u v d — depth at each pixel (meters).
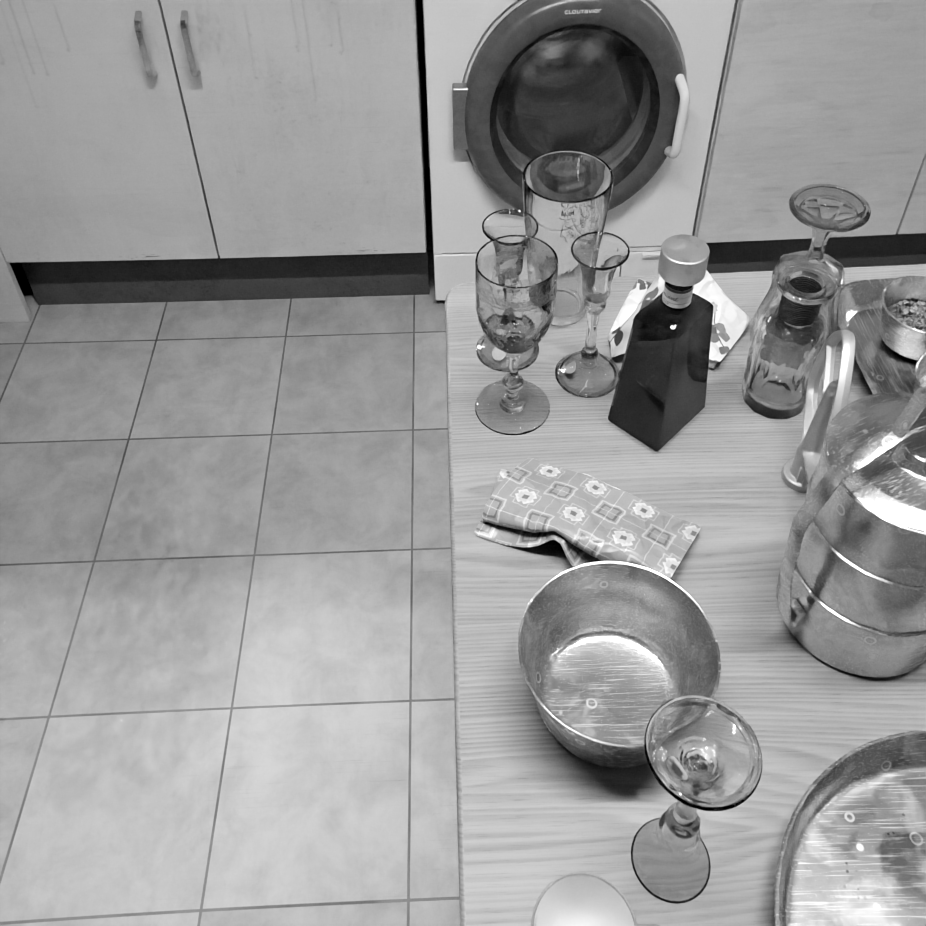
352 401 2.045
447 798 1.467
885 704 0.719
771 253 2.235
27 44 1.801
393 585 1.729
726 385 0.948
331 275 2.237
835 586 0.689
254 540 1.801
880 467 0.644
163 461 1.938
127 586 1.736
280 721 1.556
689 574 0.798
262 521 1.831
